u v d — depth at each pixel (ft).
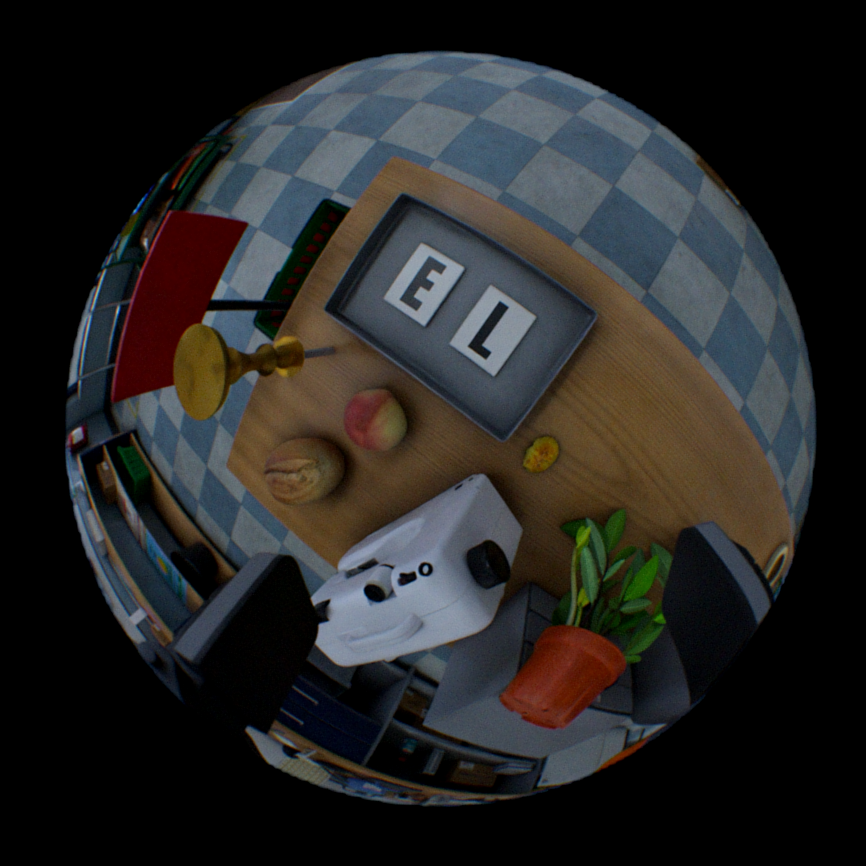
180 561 5.592
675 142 2.463
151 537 4.821
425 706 5.466
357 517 1.948
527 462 1.592
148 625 3.772
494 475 1.714
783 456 3.213
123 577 3.775
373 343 1.605
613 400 1.508
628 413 1.502
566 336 1.489
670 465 1.494
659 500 1.541
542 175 3.433
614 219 3.364
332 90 3.502
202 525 6.116
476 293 1.539
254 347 4.844
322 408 1.853
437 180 1.456
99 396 6.018
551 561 1.741
